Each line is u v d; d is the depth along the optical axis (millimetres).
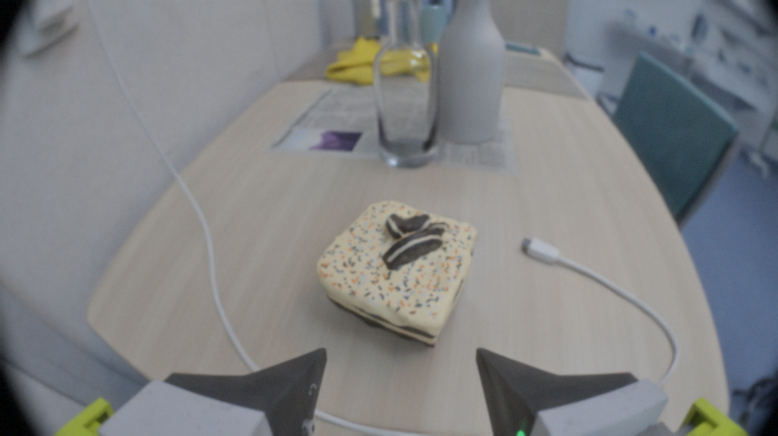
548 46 1870
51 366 114
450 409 139
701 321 141
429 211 251
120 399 199
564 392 60
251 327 178
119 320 169
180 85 317
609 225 227
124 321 169
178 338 166
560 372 146
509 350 162
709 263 912
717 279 837
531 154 307
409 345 170
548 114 379
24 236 113
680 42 1391
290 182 289
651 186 262
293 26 571
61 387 118
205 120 384
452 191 268
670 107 407
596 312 171
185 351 160
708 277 861
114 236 241
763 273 748
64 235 167
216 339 169
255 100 504
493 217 242
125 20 191
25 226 115
